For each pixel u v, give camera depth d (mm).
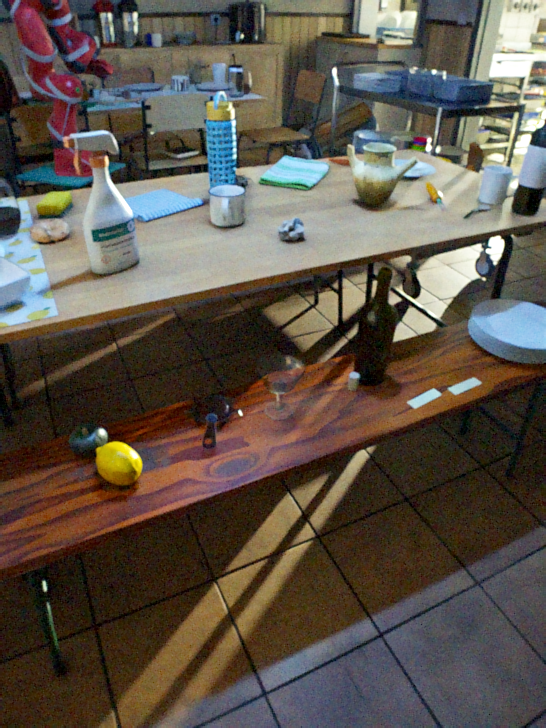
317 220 1293
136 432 1068
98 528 875
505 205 1423
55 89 1956
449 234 1236
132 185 1509
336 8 4842
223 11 4445
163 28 4322
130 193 1449
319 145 3766
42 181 2105
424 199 1444
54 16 1960
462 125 4158
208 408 1096
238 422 1097
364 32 4995
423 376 1236
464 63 3944
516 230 1303
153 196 1414
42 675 1094
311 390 1188
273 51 4406
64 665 1090
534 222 1321
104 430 1021
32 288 982
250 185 1518
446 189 1525
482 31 3744
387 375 1238
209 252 1127
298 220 1170
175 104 2442
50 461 998
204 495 938
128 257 1044
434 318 1806
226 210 1191
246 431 1075
